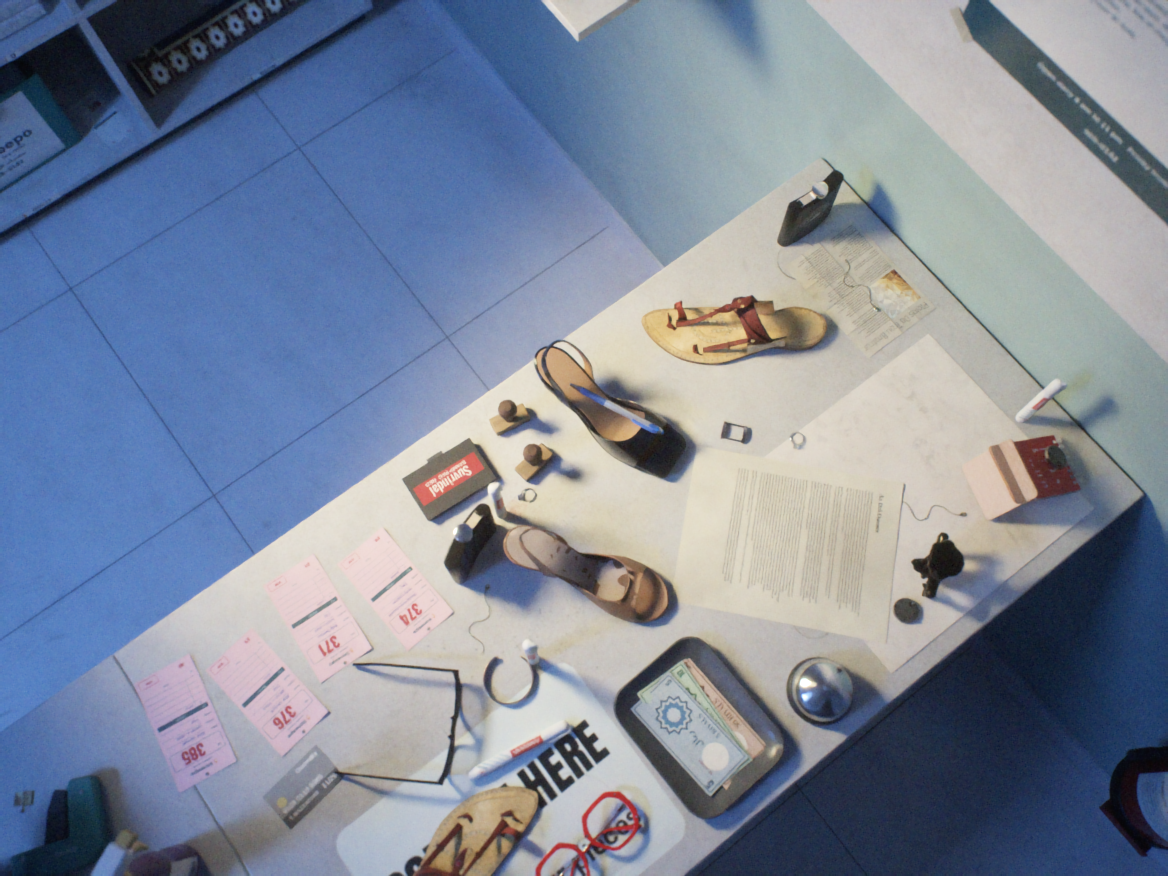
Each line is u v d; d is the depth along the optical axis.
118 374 2.575
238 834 1.398
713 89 1.861
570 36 2.226
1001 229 1.446
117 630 2.394
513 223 2.694
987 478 1.506
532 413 1.568
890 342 1.599
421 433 2.529
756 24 1.637
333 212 2.704
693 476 1.537
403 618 1.478
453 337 2.602
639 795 1.409
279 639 1.472
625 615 1.458
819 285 1.627
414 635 1.471
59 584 2.425
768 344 1.566
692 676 1.448
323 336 2.603
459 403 2.551
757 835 2.262
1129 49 1.110
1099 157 1.229
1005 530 1.513
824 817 2.272
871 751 2.312
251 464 2.507
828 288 1.625
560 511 1.524
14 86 2.524
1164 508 1.521
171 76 2.664
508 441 1.555
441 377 2.571
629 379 1.583
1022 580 1.493
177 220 2.697
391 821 1.401
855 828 2.266
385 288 2.641
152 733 1.436
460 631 1.473
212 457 2.513
